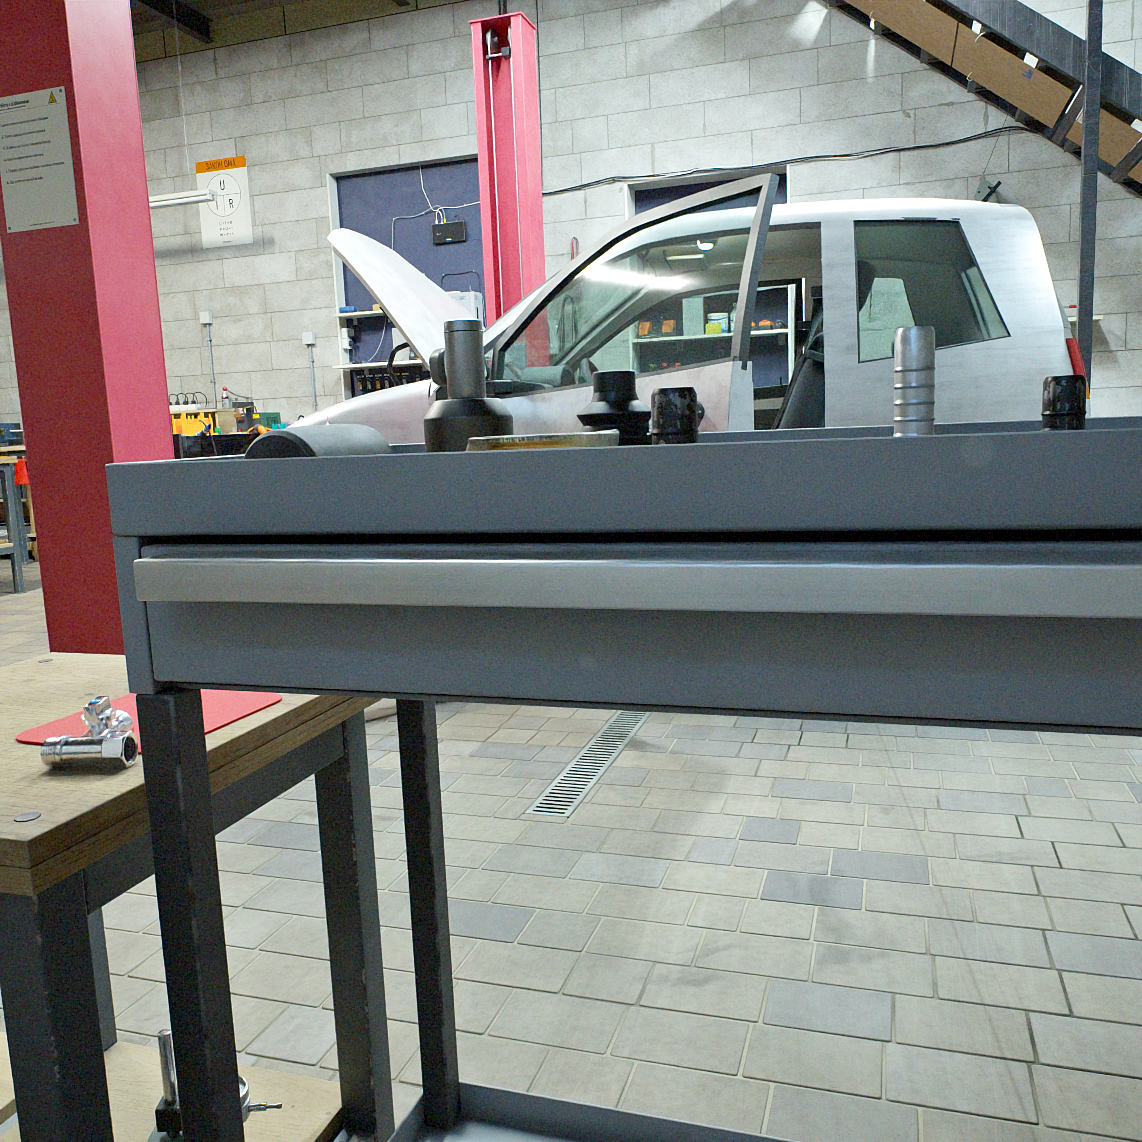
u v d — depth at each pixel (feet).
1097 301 17.999
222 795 2.594
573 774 8.087
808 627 1.634
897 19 16.758
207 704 2.878
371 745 9.049
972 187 18.342
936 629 1.572
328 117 22.066
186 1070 2.218
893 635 1.594
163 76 23.184
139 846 2.309
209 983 2.194
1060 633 1.517
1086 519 1.483
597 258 9.712
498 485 1.765
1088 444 1.467
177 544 2.036
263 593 1.820
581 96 20.287
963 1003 4.740
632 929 5.571
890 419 9.810
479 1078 4.345
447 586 1.702
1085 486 1.476
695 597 1.571
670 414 1.935
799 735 8.787
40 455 7.944
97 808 2.134
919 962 5.111
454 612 1.830
